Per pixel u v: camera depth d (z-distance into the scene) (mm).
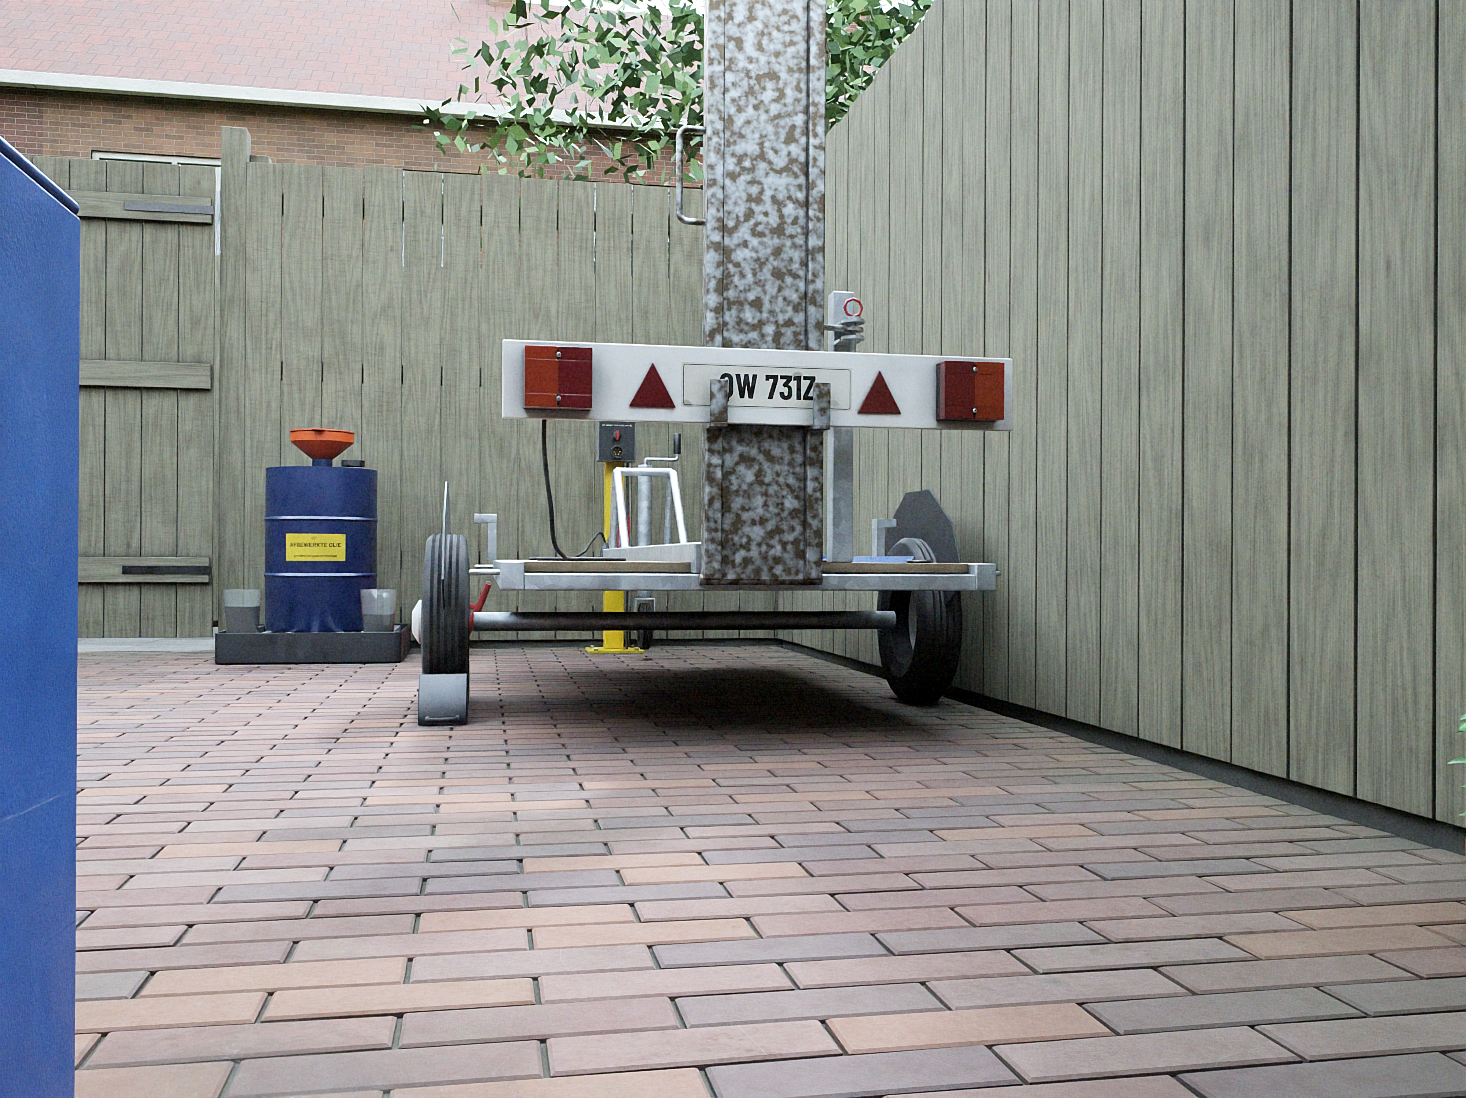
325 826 1647
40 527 235
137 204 4550
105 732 2505
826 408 2185
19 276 223
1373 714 1675
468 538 4826
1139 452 2280
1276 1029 948
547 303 4885
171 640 5185
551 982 1046
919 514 3085
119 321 4561
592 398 2134
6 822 219
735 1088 839
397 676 3697
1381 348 1664
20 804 225
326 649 4112
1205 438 2069
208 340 4619
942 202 3271
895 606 3204
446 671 2720
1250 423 1945
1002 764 2165
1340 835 1619
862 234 3952
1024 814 1751
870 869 1431
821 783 1975
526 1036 931
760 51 2221
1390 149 1650
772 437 2228
